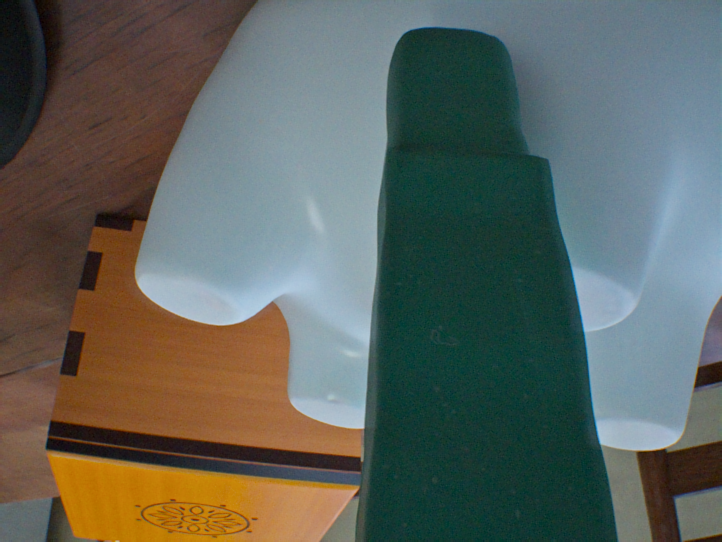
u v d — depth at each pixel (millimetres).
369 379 68
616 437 152
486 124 93
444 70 102
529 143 109
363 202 135
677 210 126
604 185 104
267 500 265
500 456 56
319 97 135
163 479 250
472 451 56
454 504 53
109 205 291
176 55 232
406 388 61
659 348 142
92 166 273
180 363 267
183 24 222
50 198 287
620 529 1376
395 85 102
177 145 151
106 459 241
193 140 146
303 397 183
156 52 231
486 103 97
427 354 63
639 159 108
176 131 259
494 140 90
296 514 278
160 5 216
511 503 53
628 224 103
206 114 147
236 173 140
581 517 52
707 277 142
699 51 119
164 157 269
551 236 74
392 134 94
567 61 114
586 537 50
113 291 277
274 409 265
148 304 277
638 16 121
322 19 138
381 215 83
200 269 138
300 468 254
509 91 100
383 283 69
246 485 252
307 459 257
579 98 110
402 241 72
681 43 120
